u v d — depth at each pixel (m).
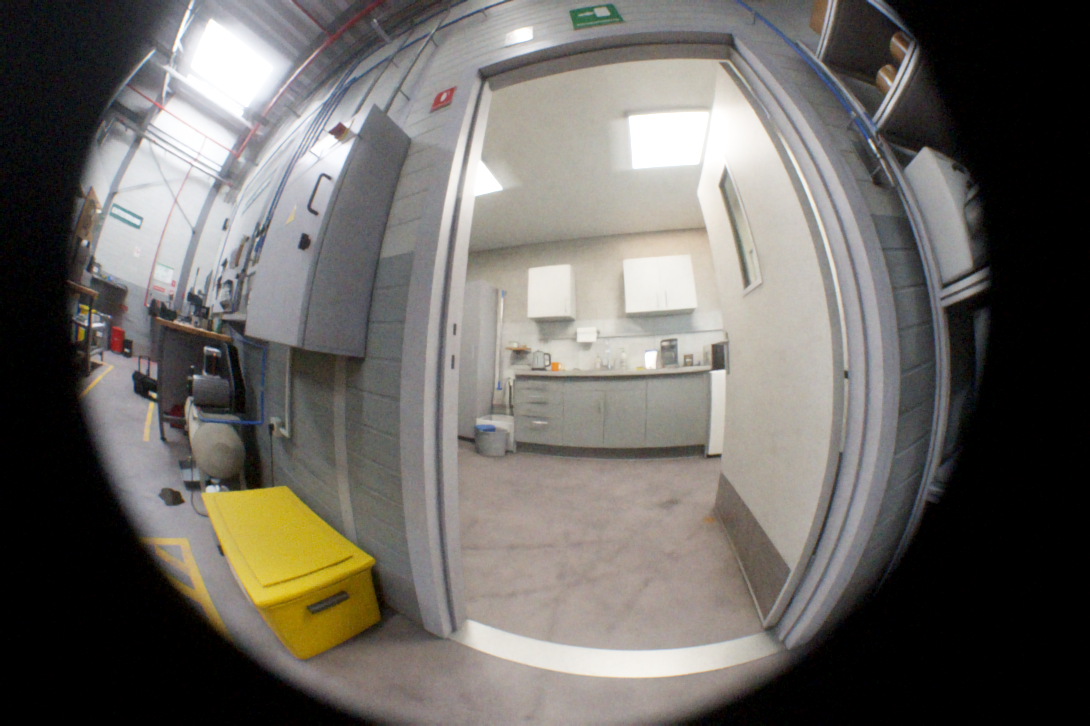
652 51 0.747
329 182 0.630
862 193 0.320
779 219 0.641
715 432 1.970
